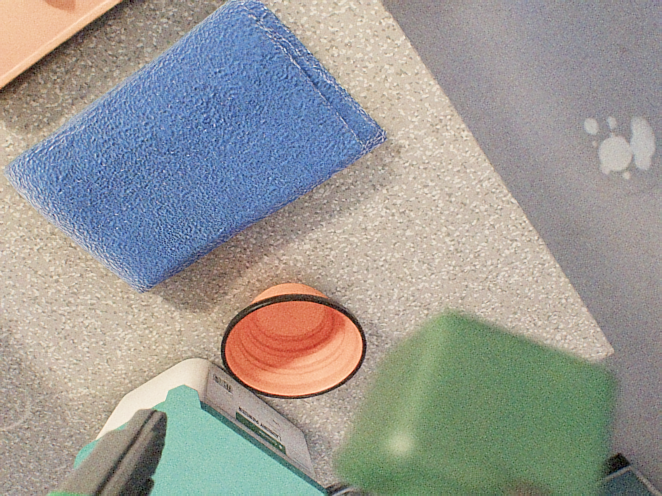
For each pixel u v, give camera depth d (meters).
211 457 0.376
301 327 0.438
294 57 0.336
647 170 1.372
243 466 0.383
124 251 0.366
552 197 1.380
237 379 0.371
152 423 0.192
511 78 1.241
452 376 0.057
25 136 0.356
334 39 0.349
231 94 0.337
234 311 0.428
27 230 0.384
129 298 0.414
